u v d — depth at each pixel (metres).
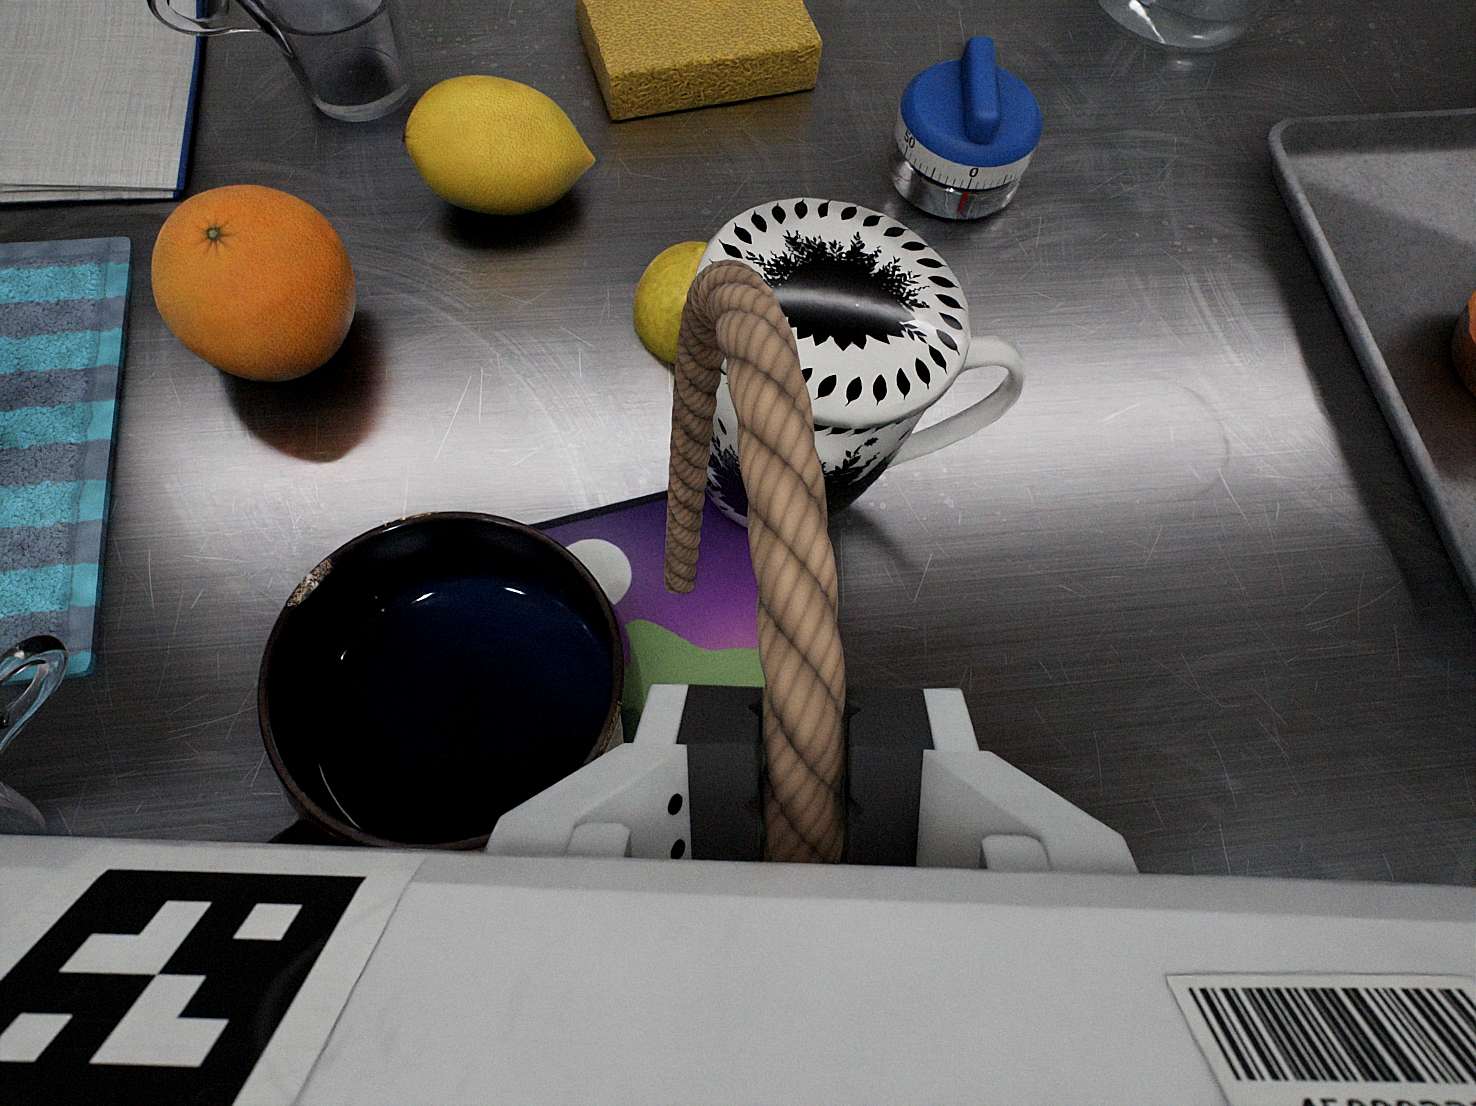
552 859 0.084
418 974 0.071
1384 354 0.468
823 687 0.119
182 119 0.479
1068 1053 0.064
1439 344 0.473
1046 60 0.543
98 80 0.484
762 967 0.071
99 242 0.447
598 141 0.497
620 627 0.333
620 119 0.503
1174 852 0.367
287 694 0.339
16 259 0.440
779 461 0.124
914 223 0.488
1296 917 0.074
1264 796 0.378
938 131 0.453
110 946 0.074
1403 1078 0.061
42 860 0.085
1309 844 0.372
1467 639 0.412
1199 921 0.074
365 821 0.345
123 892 0.080
